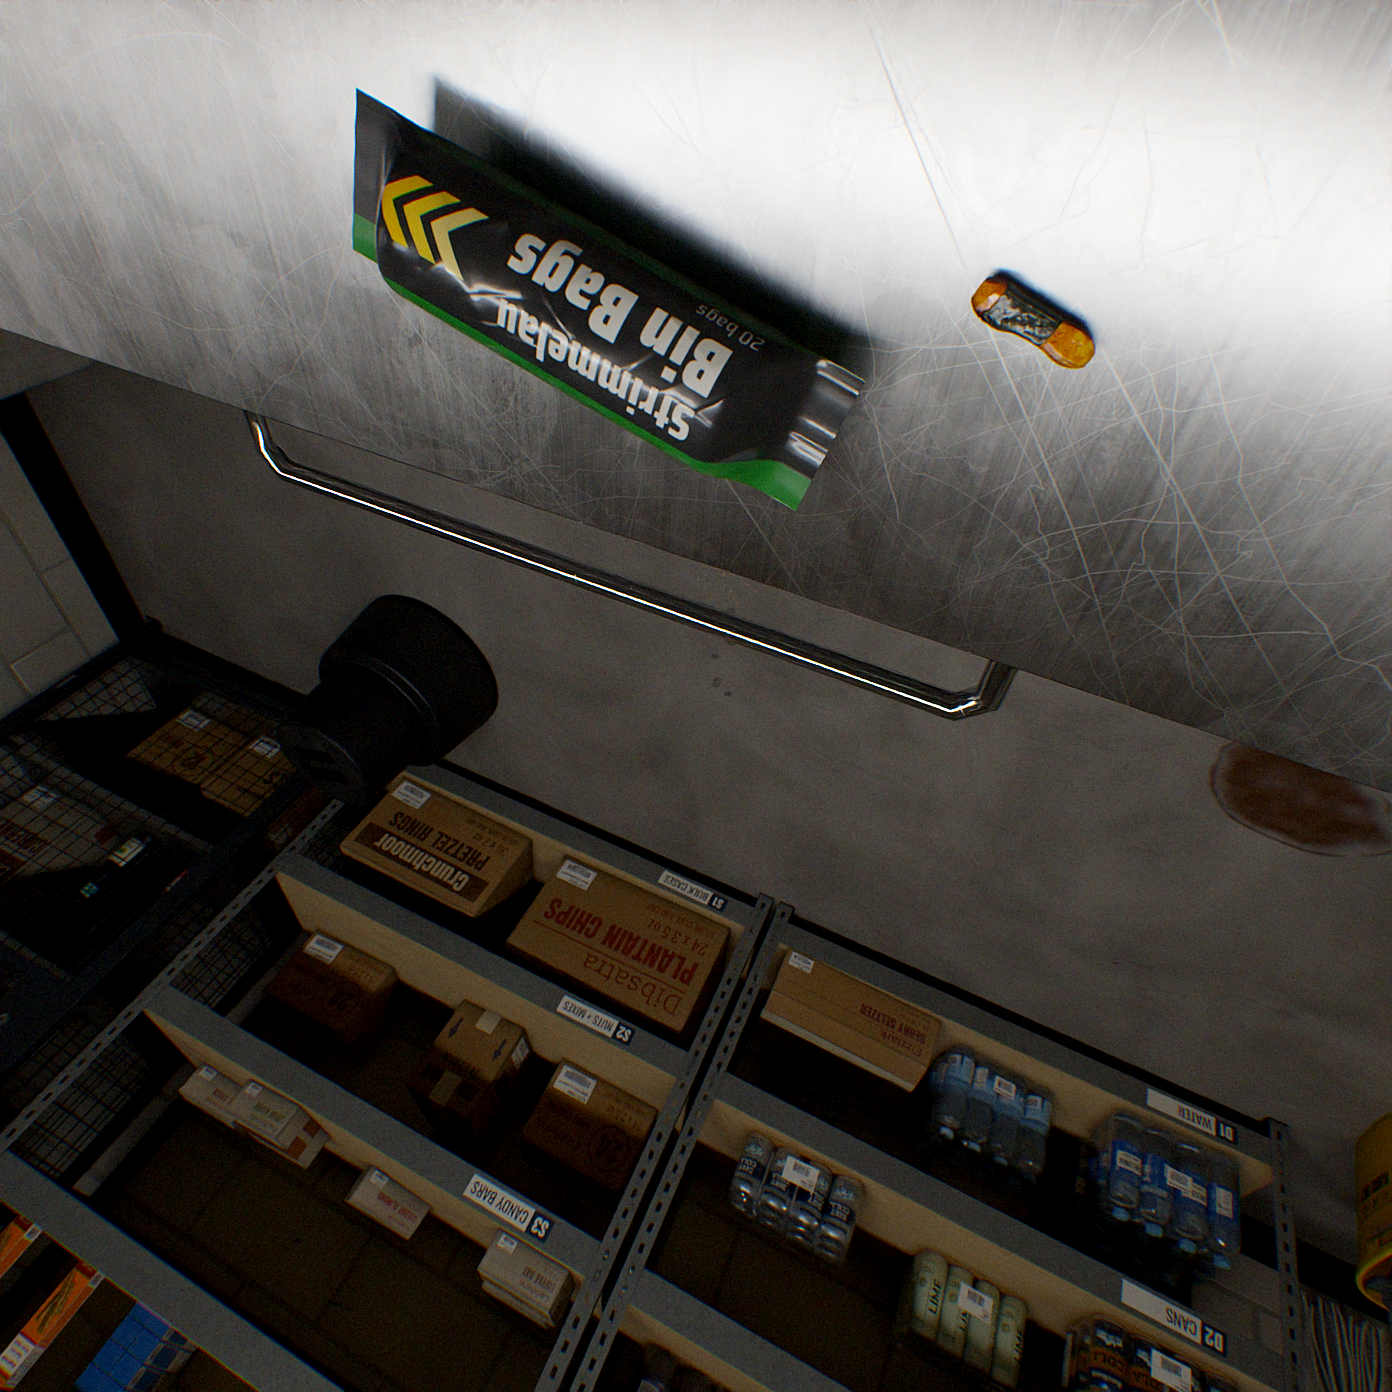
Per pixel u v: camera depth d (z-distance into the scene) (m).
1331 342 0.213
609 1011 1.996
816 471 0.274
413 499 1.769
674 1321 1.495
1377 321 0.207
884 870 1.867
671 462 0.326
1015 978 1.907
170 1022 1.814
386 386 0.367
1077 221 0.221
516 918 2.411
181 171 0.341
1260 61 0.187
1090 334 0.236
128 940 1.900
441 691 1.920
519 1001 1.929
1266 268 0.210
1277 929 1.486
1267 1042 1.679
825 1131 1.743
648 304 0.245
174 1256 1.895
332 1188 2.012
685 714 1.826
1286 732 0.286
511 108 0.266
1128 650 0.292
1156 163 0.206
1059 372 0.245
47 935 2.420
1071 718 1.393
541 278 0.246
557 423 0.338
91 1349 1.771
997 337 0.247
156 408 1.963
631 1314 1.573
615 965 2.015
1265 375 0.224
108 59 0.322
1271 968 1.550
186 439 1.989
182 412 1.929
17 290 0.439
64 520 2.375
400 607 1.966
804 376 0.253
